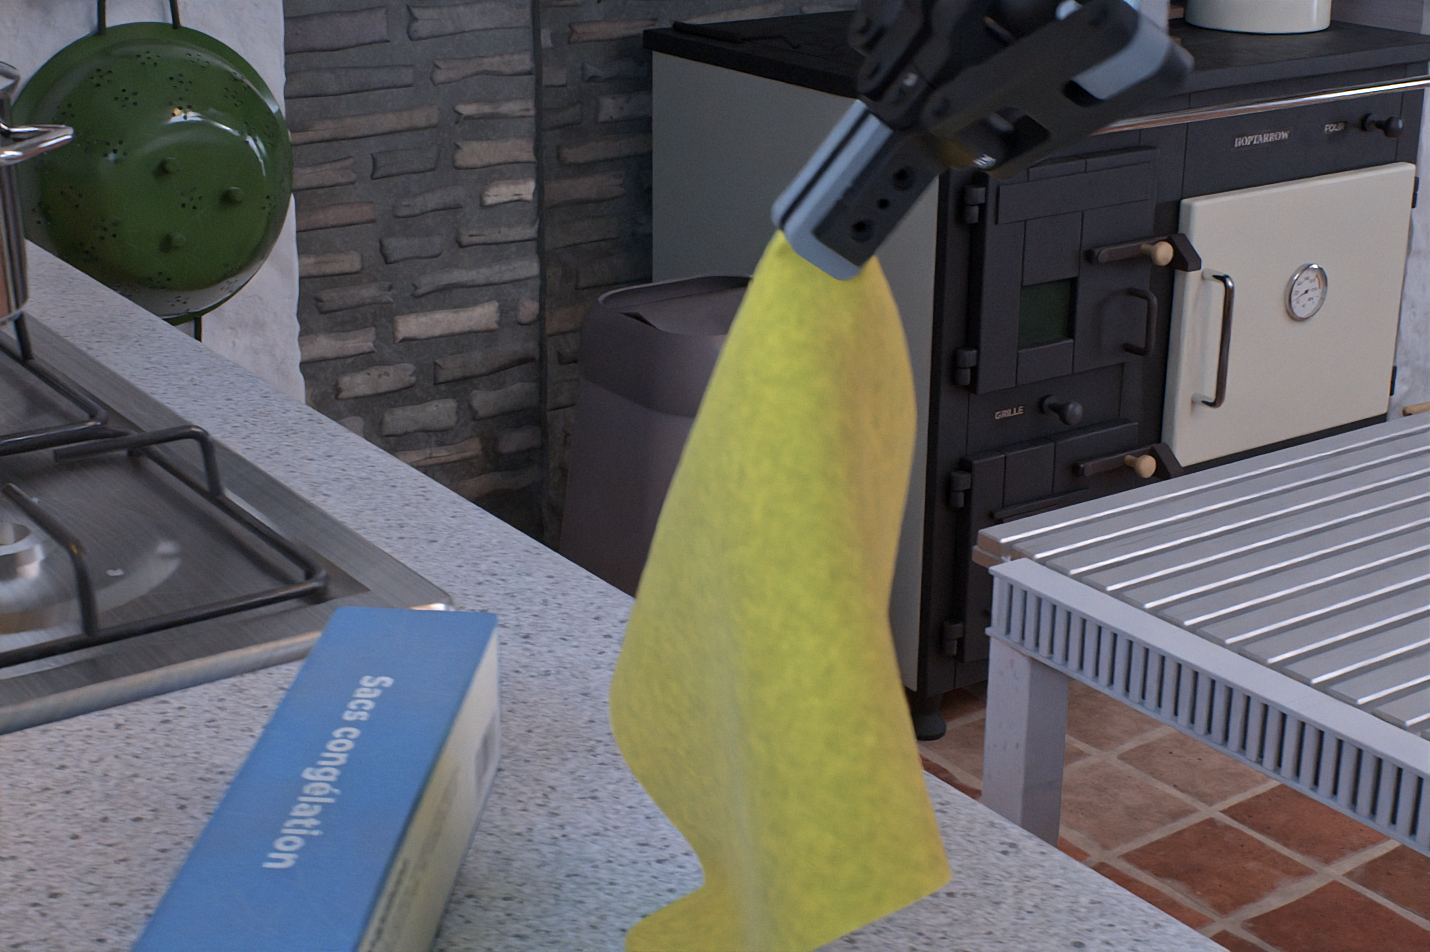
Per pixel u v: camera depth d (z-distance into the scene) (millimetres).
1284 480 1483
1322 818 2554
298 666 783
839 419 544
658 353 2383
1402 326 3243
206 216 2002
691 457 573
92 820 677
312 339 2485
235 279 2063
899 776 528
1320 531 1406
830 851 523
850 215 531
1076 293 2601
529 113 2564
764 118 2730
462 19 2480
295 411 1055
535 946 612
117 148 1942
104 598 825
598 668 784
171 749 722
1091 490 2711
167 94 1965
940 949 612
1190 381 2755
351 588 837
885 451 588
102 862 653
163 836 668
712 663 576
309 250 2456
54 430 987
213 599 832
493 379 2644
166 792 694
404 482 963
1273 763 1179
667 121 2907
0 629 802
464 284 2579
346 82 2419
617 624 820
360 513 927
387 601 819
